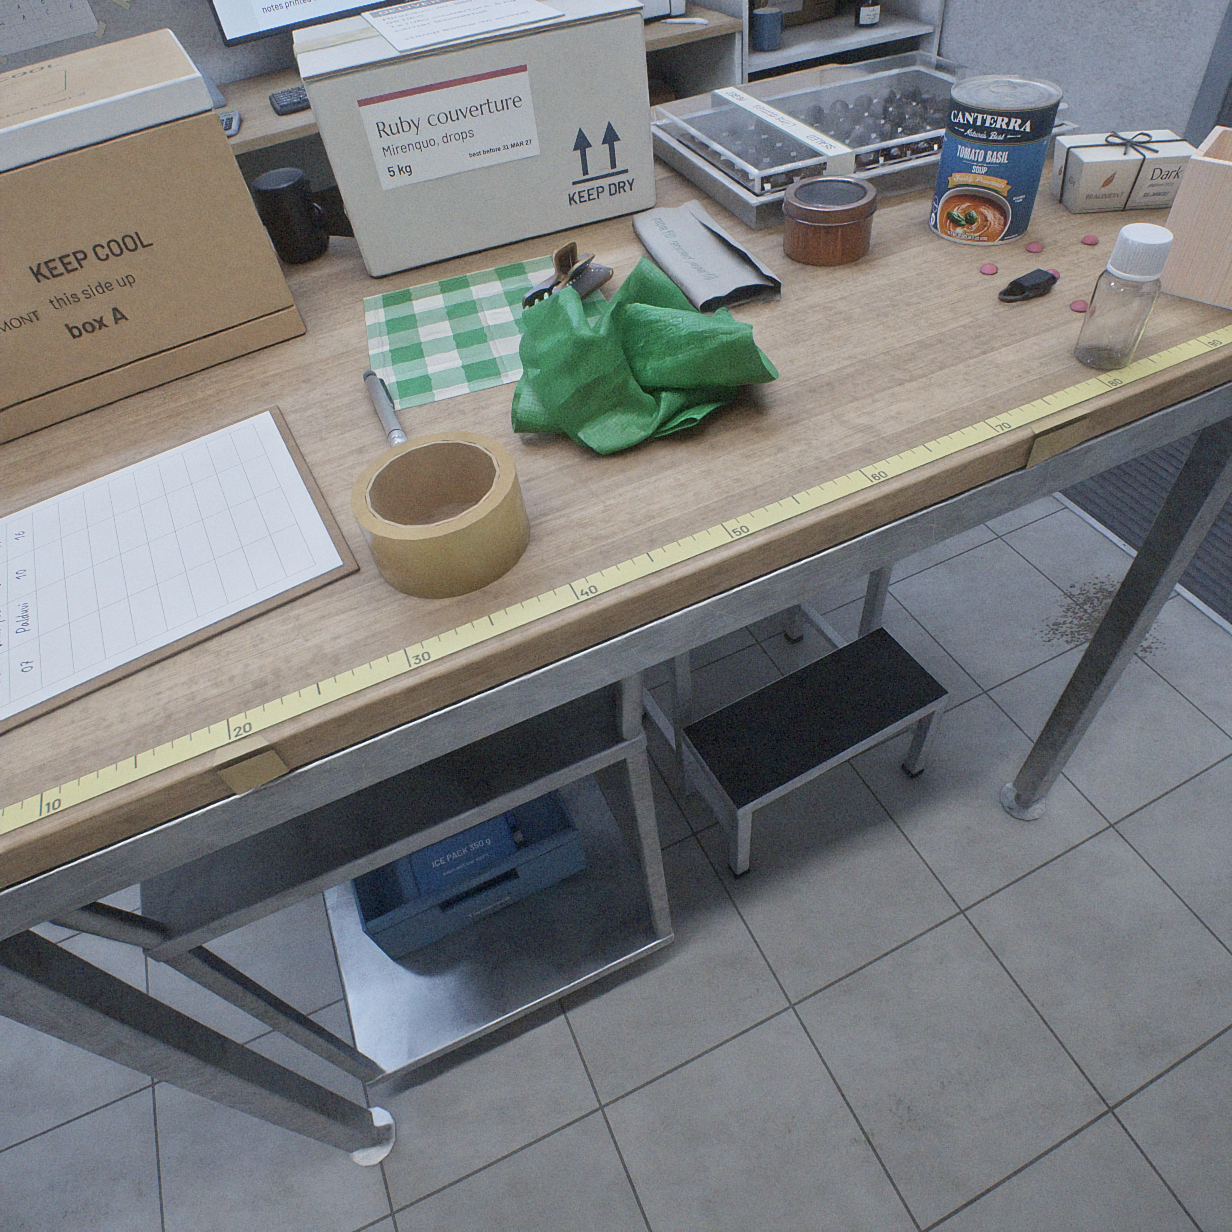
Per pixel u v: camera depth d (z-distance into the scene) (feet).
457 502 1.706
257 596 1.556
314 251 2.630
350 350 2.204
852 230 2.174
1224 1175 3.024
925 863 4.039
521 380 1.791
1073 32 6.135
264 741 1.333
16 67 6.191
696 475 1.683
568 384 1.674
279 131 5.606
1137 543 5.312
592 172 2.475
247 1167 3.418
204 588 1.588
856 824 4.221
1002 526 5.573
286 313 2.230
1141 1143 3.137
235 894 2.048
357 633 1.480
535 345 1.735
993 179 2.111
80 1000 1.779
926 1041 3.494
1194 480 2.515
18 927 1.366
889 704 3.818
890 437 1.704
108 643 1.512
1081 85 6.261
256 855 2.118
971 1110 3.295
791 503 1.590
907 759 4.312
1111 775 4.242
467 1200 3.267
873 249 2.292
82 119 1.731
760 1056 3.529
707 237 2.339
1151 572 2.811
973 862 4.014
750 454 1.712
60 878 1.329
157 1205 3.342
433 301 2.342
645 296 1.849
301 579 1.575
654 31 6.399
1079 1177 3.089
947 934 3.793
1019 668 4.767
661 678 4.998
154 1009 2.073
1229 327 1.857
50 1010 1.736
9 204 1.763
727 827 3.874
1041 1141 3.189
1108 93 6.081
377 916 3.544
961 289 2.092
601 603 1.467
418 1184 3.322
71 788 1.306
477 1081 3.576
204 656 1.482
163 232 1.955
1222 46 5.155
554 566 1.545
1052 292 2.041
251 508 1.747
